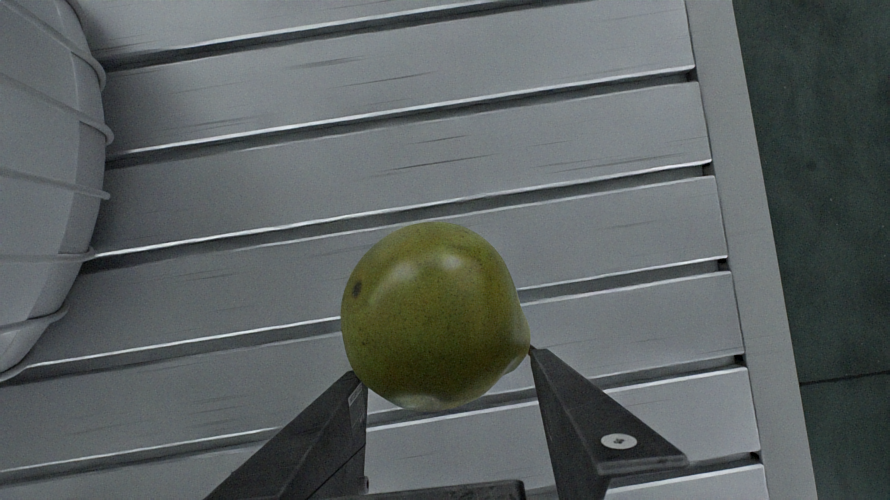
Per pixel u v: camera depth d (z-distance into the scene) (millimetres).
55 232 292
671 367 312
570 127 303
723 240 303
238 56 302
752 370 304
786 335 304
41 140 294
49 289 244
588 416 129
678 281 301
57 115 294
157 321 297
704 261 314
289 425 149
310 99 302
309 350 298
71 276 258
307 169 301
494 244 301
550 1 318
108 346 296
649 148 304
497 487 99
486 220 301
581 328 300
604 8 306
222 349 306
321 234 312
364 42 303
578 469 125
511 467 297
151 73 301
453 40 304
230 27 303
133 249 299
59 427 295
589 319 300
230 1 303
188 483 295
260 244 311
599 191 315
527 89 304
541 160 303
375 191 301
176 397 296
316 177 301
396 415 309
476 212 302
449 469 297
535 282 300
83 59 251
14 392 295
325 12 304
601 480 105
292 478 115
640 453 107
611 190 315
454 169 302
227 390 296
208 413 296
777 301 305
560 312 300
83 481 294
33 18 212
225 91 301
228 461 295
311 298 299
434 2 305
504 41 304
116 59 304
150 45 302
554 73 304
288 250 299
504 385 298
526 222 301
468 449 297
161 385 296
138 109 301
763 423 303
